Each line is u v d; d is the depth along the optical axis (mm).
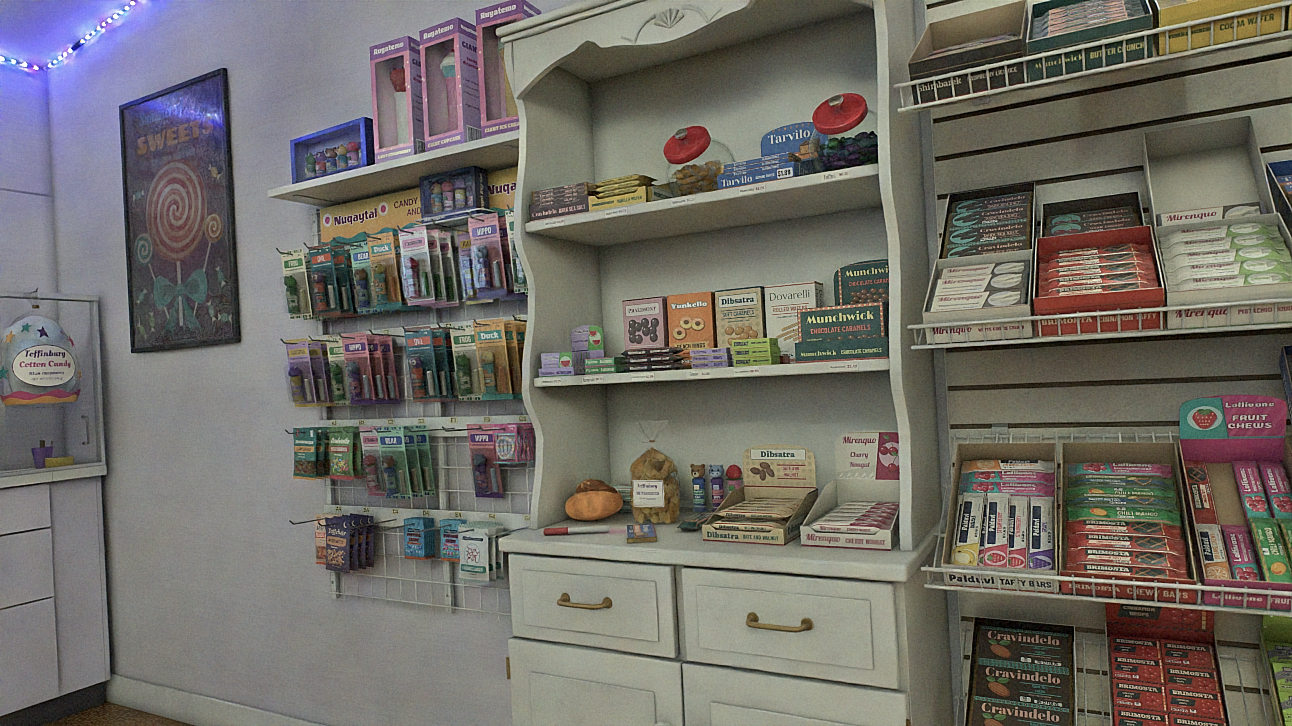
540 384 1734
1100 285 1161
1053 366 1517
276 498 2640
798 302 1638
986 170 1566
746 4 1480
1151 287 1131
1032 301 1252
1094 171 1478
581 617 1560
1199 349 1406
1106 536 1225
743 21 1702
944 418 1631
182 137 2828
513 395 2056
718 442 1861
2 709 2779
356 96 2425
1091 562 1197
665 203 1580
